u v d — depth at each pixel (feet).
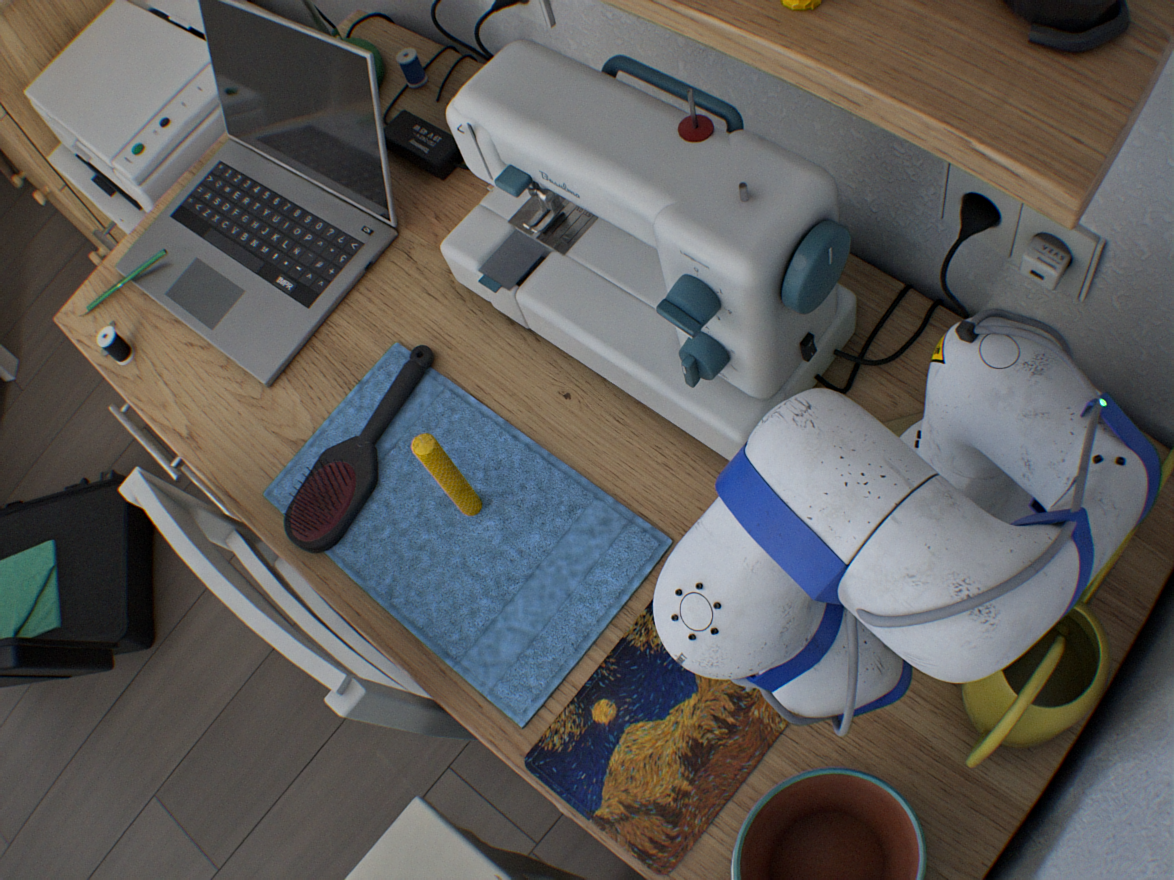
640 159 2.523
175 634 5.905
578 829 5.034
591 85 2.663
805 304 2.447
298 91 3.516
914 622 1.492
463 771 5.266
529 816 5.105
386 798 5.269
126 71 4.391
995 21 1.434
